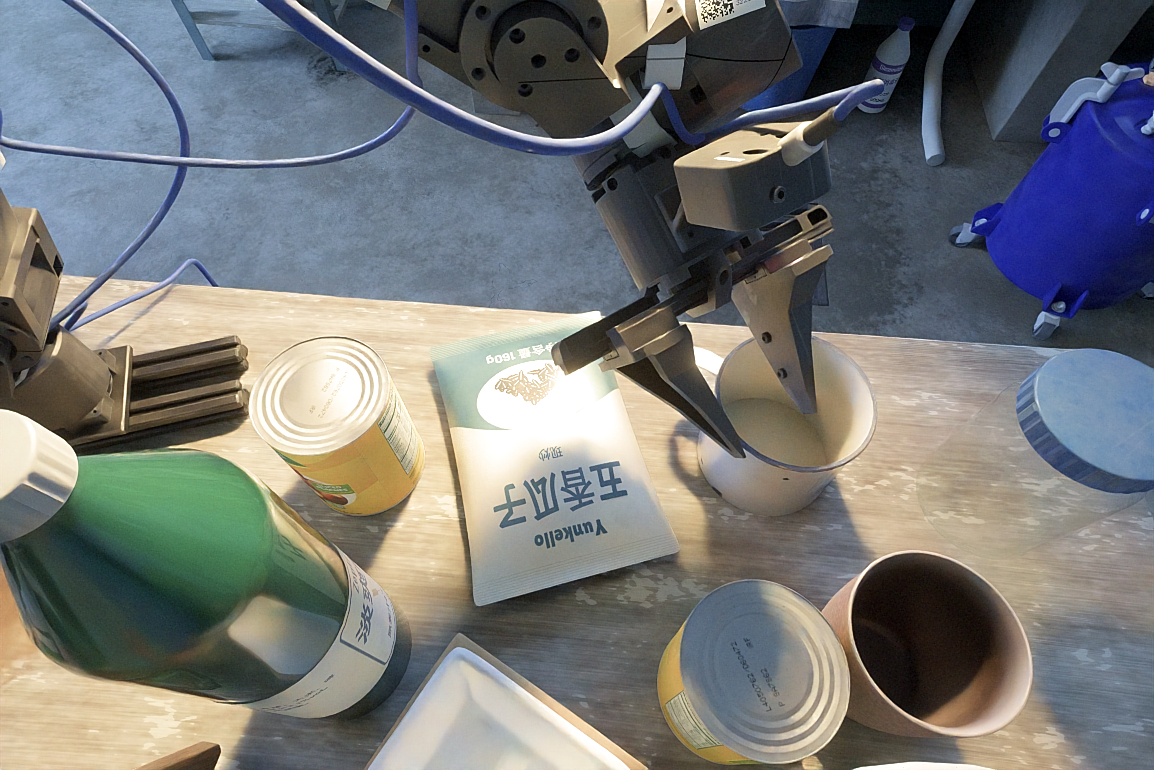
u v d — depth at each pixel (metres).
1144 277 1.289
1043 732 0.385
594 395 0.458
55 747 0.381
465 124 0.158
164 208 0.395
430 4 0.252
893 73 1.646
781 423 0.476
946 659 0.368
